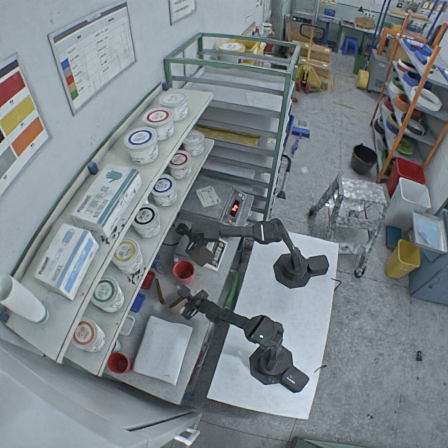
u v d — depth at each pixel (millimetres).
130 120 1159
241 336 1300
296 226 2728
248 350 1259
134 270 1086
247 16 2375
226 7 1798
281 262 1515
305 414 1063
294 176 3110
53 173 834
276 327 897
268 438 1651
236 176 1876
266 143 1681
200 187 1737
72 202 923
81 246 728
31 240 793
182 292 1183
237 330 1317
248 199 1817
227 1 1770
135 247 1064
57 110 757
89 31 729
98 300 937
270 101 1483
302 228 2714
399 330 2079
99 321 980
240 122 1584
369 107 4081
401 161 2644
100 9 721
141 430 508
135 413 704
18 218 718
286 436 1652
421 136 2396
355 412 1711
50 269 680
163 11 1089
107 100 993
